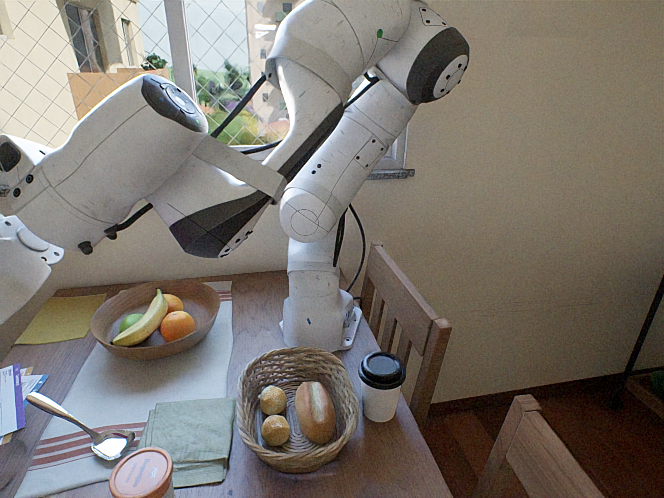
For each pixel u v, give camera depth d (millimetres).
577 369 1779
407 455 670
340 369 759
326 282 838
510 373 1698
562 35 1147
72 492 605
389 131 701
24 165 376
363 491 613
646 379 1678
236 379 821
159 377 822
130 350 791
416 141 1187
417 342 832
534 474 551
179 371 839
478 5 1066
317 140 482
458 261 1400
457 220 1329
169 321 870
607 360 1797
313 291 838
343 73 485
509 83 1173
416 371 1577
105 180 361
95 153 351
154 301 913
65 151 363
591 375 1818
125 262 1154
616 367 1832
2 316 347
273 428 664
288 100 499
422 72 562
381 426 722
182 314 888
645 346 1813
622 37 1187
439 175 1248
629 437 1618
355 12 471
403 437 702
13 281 354
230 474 635
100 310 910
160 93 359
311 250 824
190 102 397
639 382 1677
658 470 1489
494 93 1176
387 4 486
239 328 975
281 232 1217
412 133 1174
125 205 394
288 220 703
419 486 622
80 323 983
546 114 1238
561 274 1526
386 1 485
